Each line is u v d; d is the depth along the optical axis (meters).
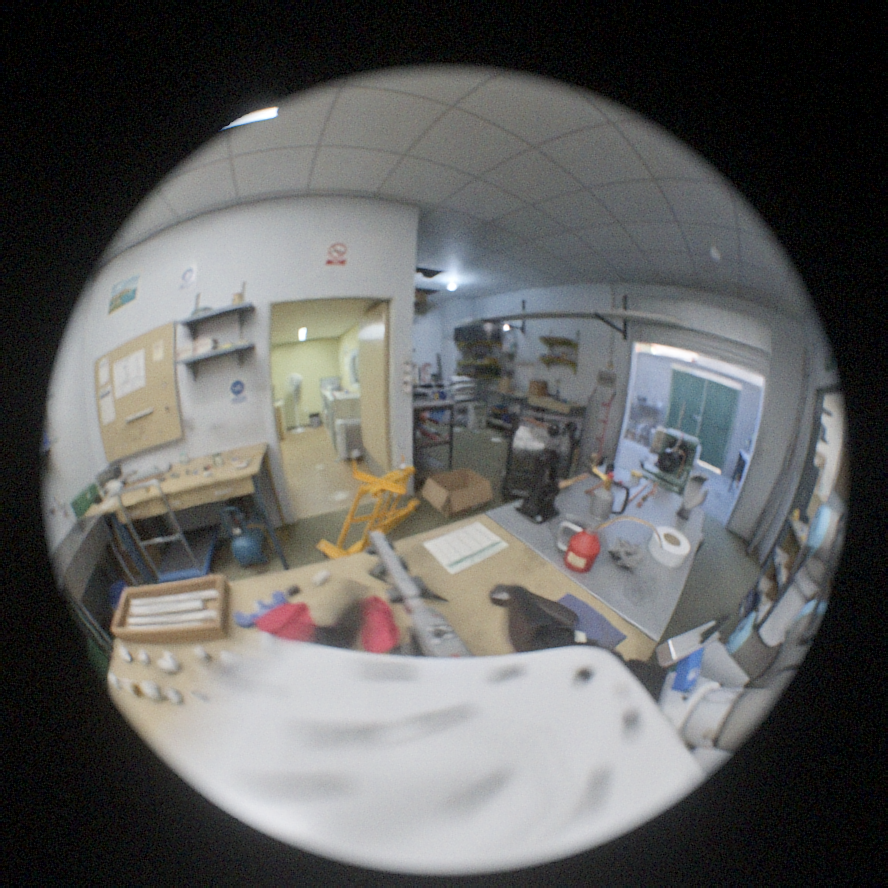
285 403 4.755
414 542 0.716
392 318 1.914
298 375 4.459
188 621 0.299
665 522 0.764
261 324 1.356
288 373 4.550
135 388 0.802
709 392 3.453
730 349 1.372
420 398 2.713
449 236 2.146
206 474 1.077
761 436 1.260
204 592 0.382
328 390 4.148
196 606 0.336
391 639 0.415
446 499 2.242
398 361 2.072
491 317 3.747
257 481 1.254
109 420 0.659
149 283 0.524
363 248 1.481
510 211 1.467
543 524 0.803
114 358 0.534
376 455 2.808
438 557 0.660
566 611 0.438
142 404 0.896
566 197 1.032
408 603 0.382
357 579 0.569
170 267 0.604
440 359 6.245
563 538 0.731
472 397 5.692
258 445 1.624
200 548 1.287
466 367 6.081
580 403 3.801
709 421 3.620
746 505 1.537
